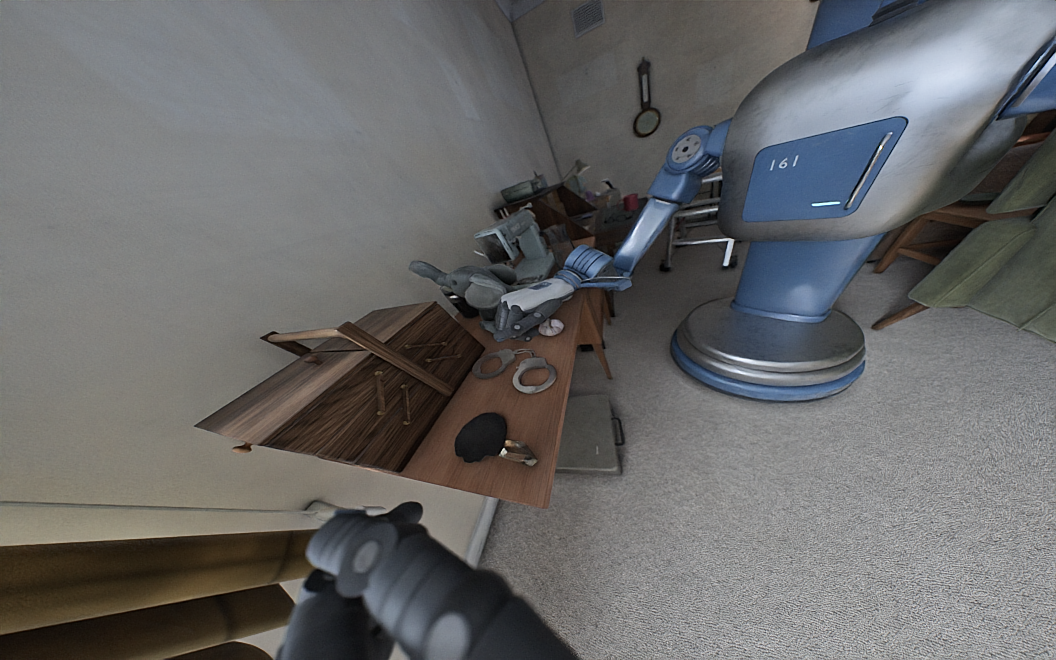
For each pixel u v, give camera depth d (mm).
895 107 334
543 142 2305
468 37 1210
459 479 309
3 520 222
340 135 556
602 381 1194
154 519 288
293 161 466
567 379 403
